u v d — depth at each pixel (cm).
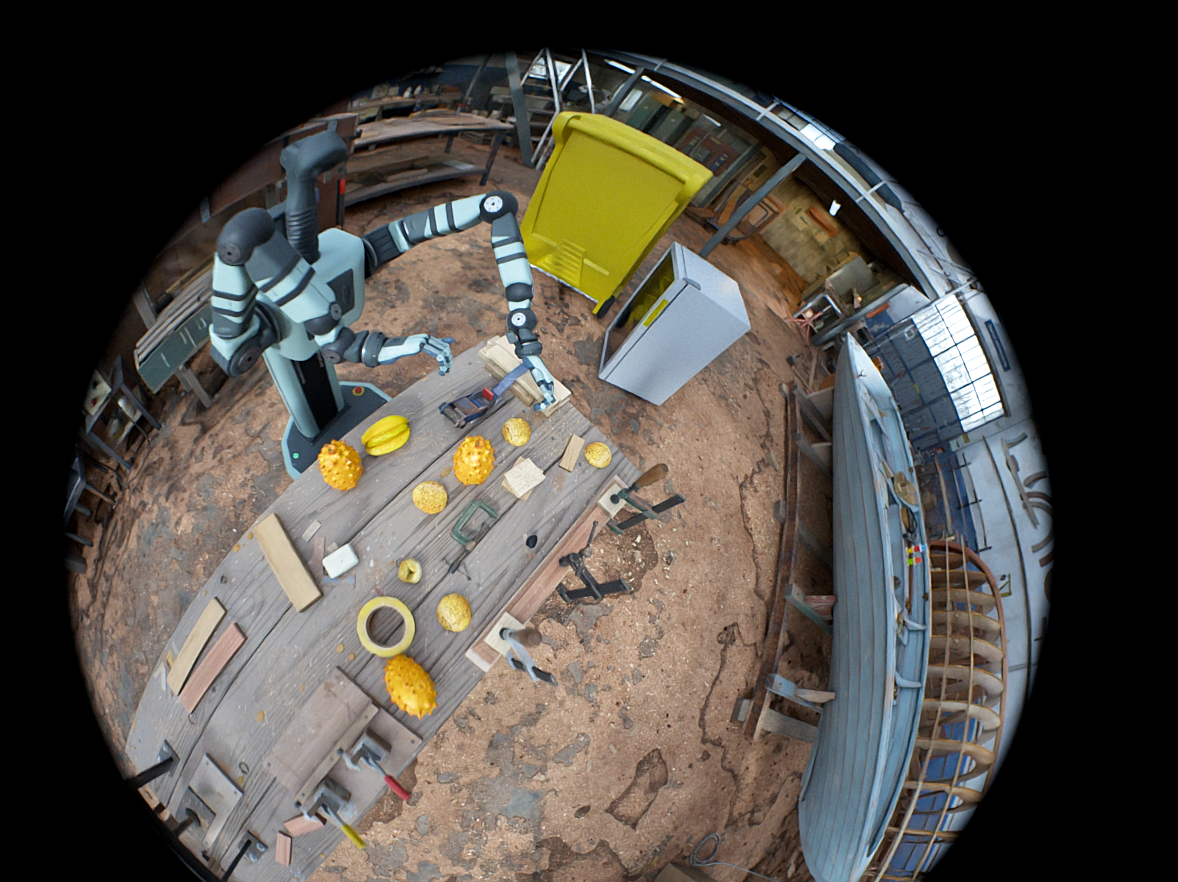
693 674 180.4
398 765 54.6
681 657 179.5
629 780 153.3
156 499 91.4
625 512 185.1
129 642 70.3
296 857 39.5
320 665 55.1
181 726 36.5
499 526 74.8
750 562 216.1
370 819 106.3
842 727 135.9
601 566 172.4
